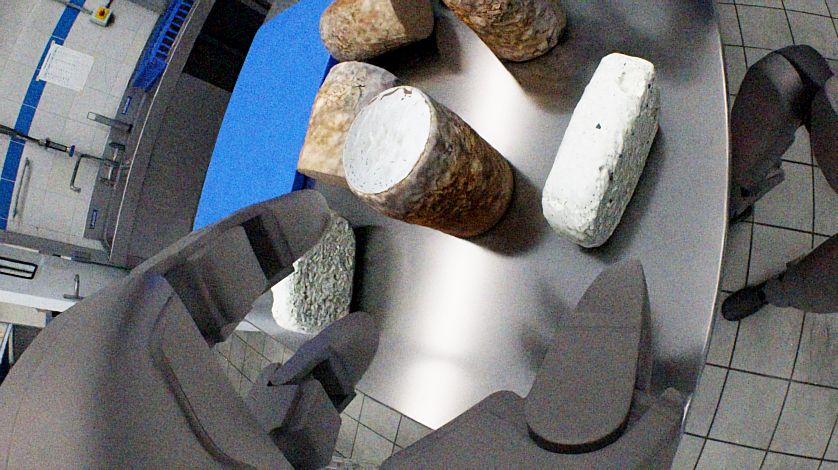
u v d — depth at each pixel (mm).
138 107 1638
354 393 141
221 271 85
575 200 152
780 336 661
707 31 171
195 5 1244
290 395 110
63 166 1360
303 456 102
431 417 244
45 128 1230
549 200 162
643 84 140
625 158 149
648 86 141
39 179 1256
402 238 289
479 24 219
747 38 782
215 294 82
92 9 1248
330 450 108
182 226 1428
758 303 684
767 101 294
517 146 244
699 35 174
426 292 266
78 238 1488
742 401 691
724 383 735
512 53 244
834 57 575
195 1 1237
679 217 175
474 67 278
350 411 1474
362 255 311
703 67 172
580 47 226
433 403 246
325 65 384
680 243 173
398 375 267
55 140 1293
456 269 255
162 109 1244
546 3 206
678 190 177
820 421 522
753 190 517
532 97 243
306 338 336
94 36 1315
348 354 139
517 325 222
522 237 231
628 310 57
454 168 184
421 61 315
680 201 176
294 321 256
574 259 209
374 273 299
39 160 1238
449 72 293
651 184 188
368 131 195
